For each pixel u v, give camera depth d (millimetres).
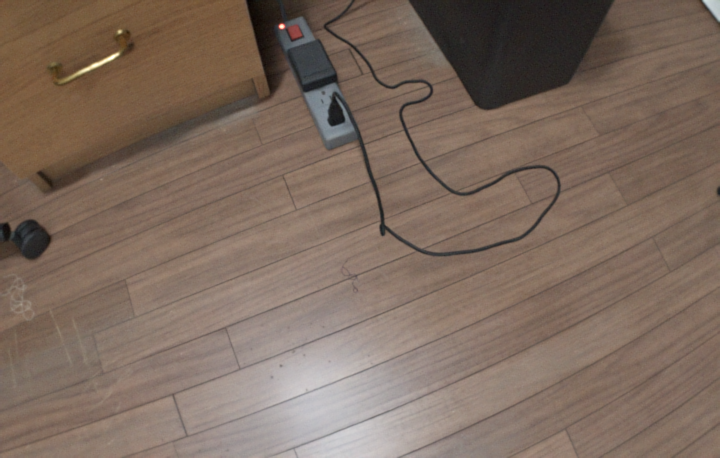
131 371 671
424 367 669
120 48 552
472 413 647
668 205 739
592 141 778
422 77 821
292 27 813
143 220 747
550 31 646
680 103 805
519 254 718
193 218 746
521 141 779
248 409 654
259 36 859
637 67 831
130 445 636
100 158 786
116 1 516
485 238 727
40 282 716
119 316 698
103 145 762
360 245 727
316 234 734
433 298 700
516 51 664
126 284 714
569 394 651
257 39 857
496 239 726
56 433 639
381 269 715
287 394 661
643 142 778
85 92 612
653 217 733
